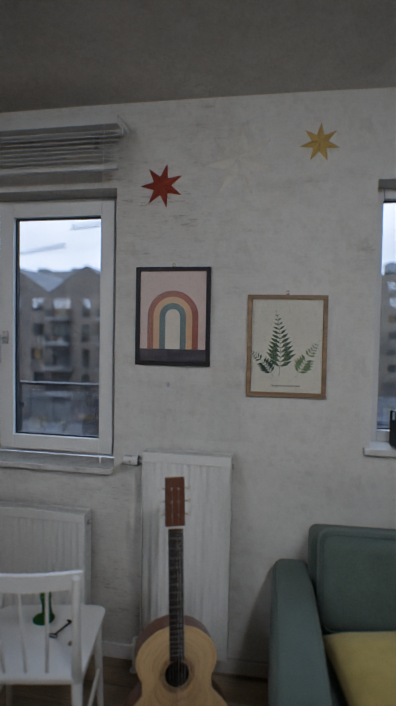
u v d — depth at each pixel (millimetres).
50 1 1379
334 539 1689
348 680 1331
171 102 1982
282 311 1929
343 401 1912
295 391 1933
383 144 1847
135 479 2074
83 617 1713
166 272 2004
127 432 2071
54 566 2039
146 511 1959
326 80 1797
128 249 2039
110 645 2113
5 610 1742
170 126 1987
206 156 1966
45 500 2151
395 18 1424
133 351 2052
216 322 1987
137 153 2015
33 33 1534
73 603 1360
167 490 1588
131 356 2055
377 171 1855
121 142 2025
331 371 1915
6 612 1729
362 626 1609
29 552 2057
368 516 1913
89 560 2071
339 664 1402
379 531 1716
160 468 1945
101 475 2100
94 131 1915
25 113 2095
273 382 1946
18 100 1996
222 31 1513
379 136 1849
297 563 1862
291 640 1385
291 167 1910
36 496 2158
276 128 1914
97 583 2124
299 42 1562
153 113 1997
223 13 1425
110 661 2089
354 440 1911
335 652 1450
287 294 1931
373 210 1864
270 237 1935
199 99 1962
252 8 1399
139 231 2027
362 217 1872
